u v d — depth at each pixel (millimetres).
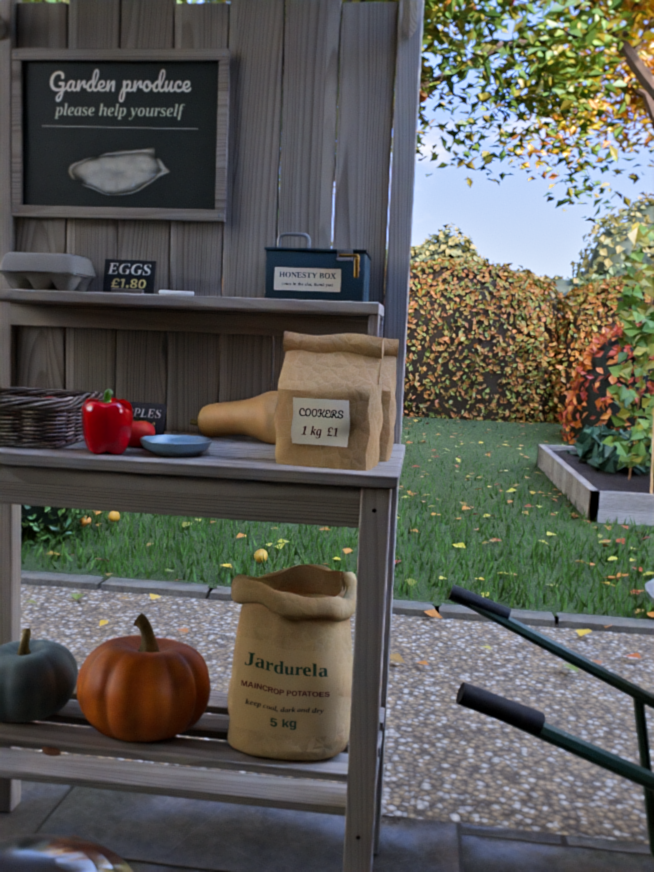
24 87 1638
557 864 1700
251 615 1407
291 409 1264
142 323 1644
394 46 1549
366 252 1452
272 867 1652
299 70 1575
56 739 1470
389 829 1798
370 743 1268
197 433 1642
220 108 1587
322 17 1559
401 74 1538
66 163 1643
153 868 1633
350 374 1259
